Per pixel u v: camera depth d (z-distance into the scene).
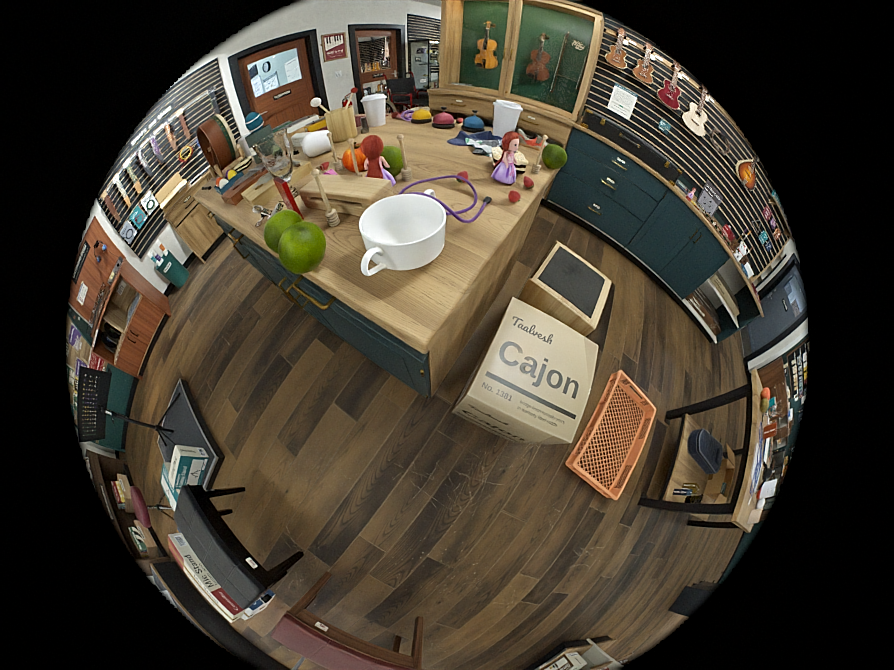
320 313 0.786
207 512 0.427
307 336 1.163
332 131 0.469
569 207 1.468
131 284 0.599
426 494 0.892
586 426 1.001
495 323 1.208
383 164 0.337
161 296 1.169
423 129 0.537
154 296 1.006
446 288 0.282
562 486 0.890
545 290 0.723
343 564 0.716
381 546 0.779
